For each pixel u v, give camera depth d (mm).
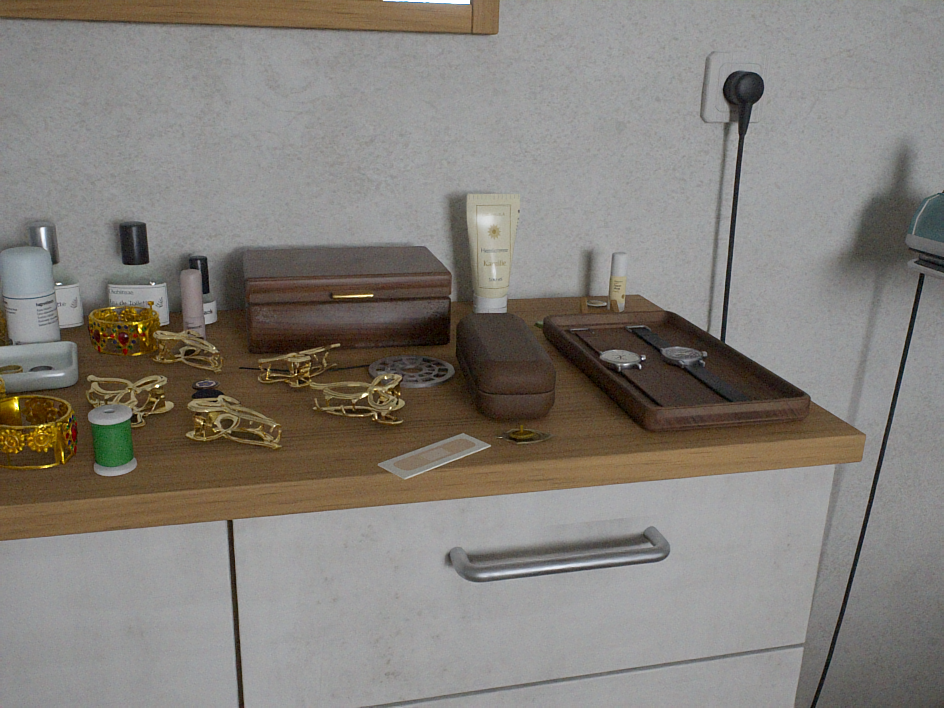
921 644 1478
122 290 920
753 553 769
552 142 1061
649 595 756
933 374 1308
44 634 635
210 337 928
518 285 1107
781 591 791
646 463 695
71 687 653
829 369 1261
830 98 1131
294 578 670
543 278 1113
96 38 912
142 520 610
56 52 907
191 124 959
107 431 618
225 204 993
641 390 799
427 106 1013
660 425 723
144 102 941
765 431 738
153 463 650
